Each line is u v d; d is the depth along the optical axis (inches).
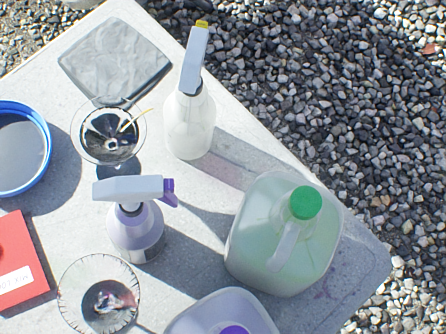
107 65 46.32
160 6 82.81
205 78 46.88
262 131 45.82
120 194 31.19
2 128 43.97
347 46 83.03
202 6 79.88
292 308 41.69
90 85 45.68
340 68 82.00
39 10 81.24
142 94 45.90
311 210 32.33
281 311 41.56
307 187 32.73
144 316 40.69
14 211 41.78
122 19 48.00
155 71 46.49
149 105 45.75
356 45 83.61
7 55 78.39
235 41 81.91
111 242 42.14
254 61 81.55
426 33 85.77
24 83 45.51
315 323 41.47
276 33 83.21
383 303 72.22
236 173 44.56
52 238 41.87
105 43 46.91
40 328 39.82
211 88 46.64
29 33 79.98
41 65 46.11
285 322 41.33
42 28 80.20
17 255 40.80
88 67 46.17
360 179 77.38
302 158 77.56
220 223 43.24
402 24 85.76
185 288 41.54
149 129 45.12
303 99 79.99
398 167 77.88
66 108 45.12
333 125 79.27
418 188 77.15
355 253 43.33
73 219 42.44
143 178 31.43
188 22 82.28
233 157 44.95
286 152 45.47
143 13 48.36
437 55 84.44
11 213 41.71
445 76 82.87
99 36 47.05
